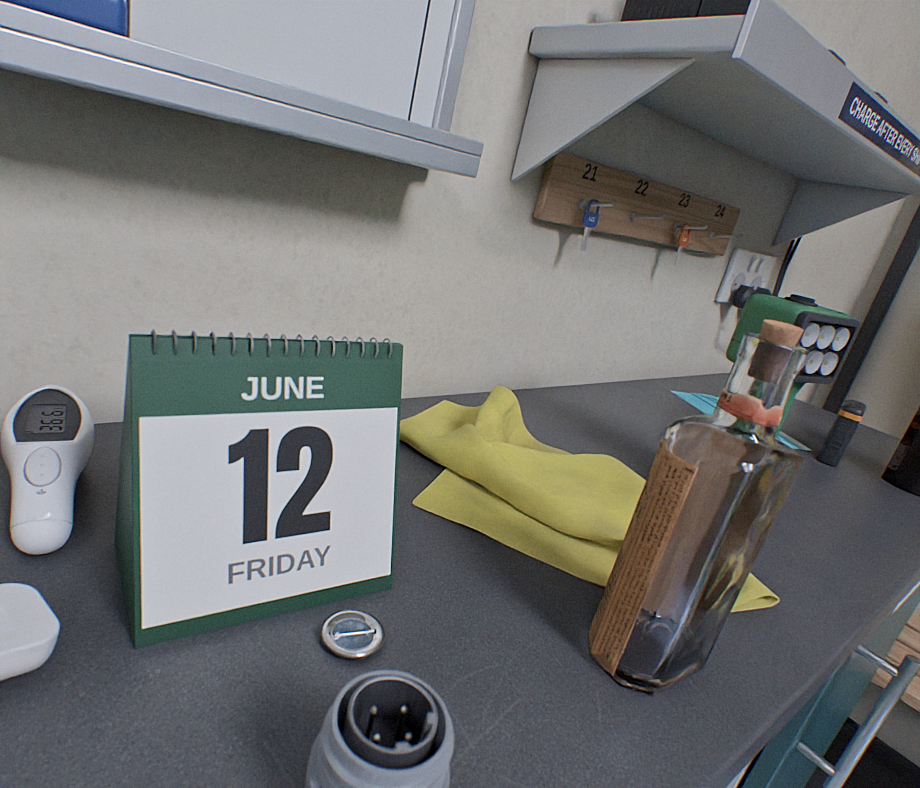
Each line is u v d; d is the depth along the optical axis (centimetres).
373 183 49.5
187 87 31.2
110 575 29.6
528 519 43.1
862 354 136.0
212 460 26.5
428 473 46.9
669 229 76.4
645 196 70.5
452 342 62.7
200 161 40.8
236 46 37.8
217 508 26.9
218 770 21.7
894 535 54.9
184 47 36.1
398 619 31.0
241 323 47.4
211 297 45.0
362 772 17.6
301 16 39.4
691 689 30.7
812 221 94.3
